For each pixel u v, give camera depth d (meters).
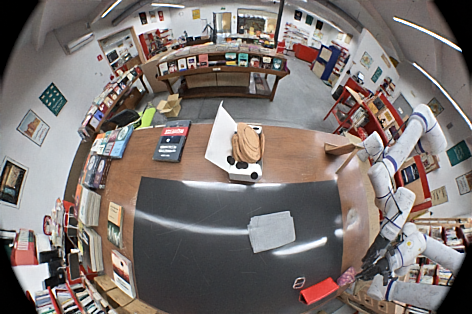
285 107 1.934
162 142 0.452
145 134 0.501
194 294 0.203
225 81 1.901
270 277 0.247
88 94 0.960
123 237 0.259
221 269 0.263
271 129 0.520
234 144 0.372
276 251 0.292
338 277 0.186
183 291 0.203
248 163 0.355
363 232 0.263
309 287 0.198
